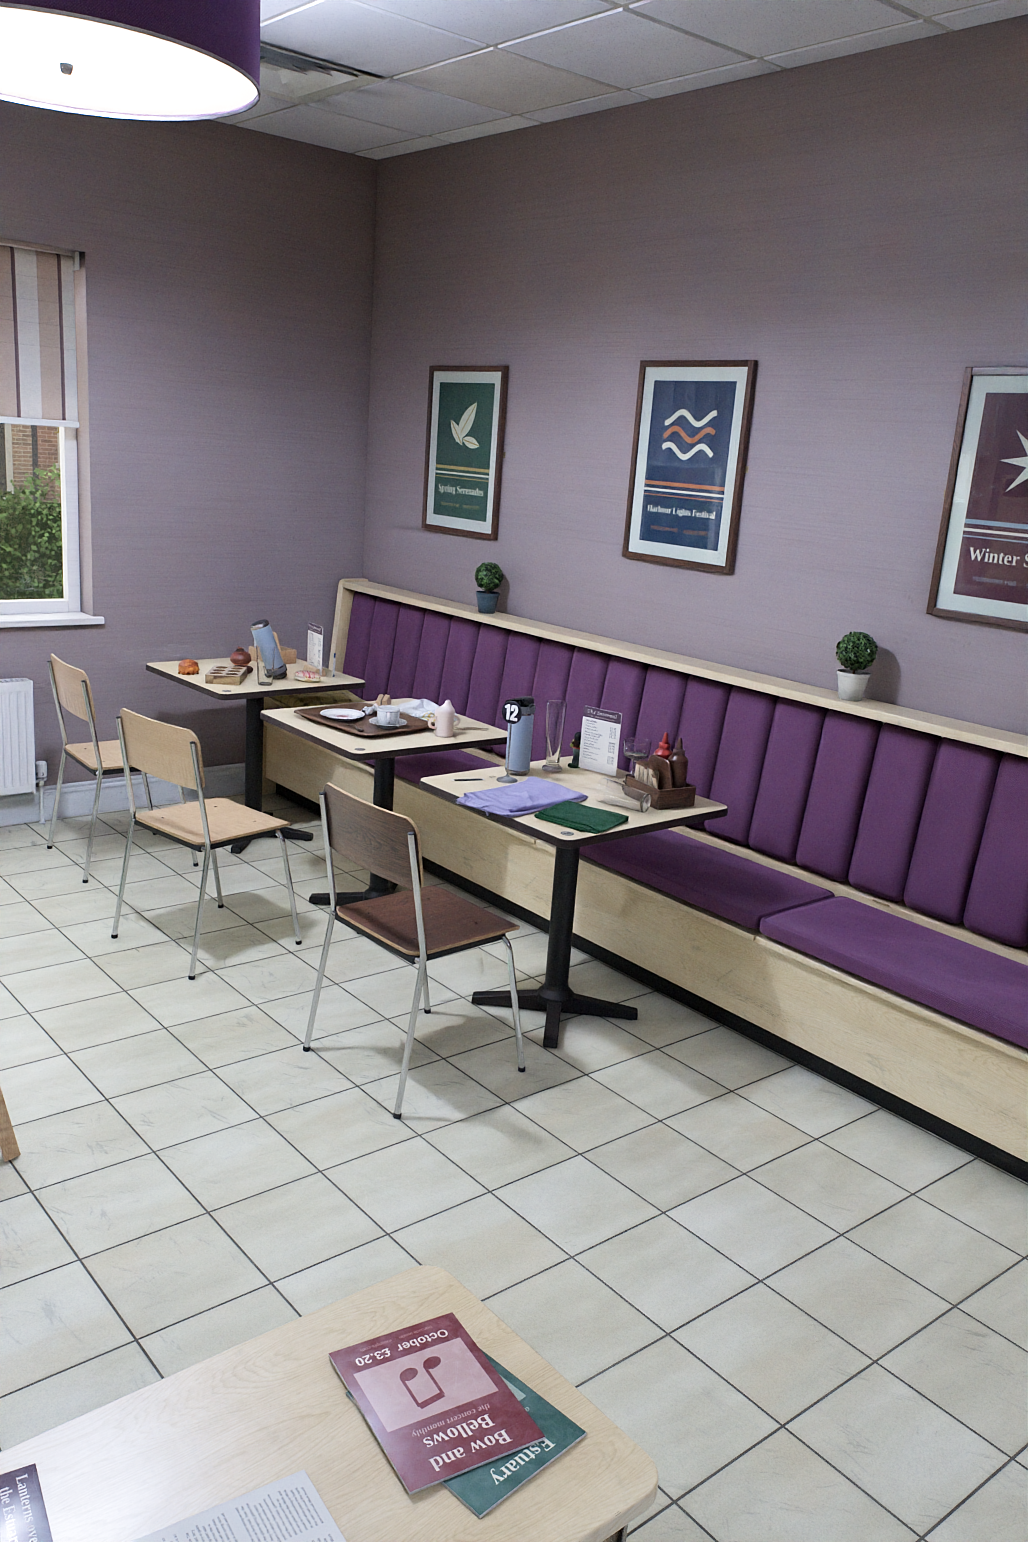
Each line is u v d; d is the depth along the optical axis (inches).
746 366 167.97
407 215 223.85
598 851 167.58
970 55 140.61
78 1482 63.94
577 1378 96.62
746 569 173.01
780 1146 131.12
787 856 164.22
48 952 165.16
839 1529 84.92
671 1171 125.11
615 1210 118.07
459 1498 64.34
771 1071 146.99
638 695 185.17
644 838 173.45
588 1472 66.70
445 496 223.46
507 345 206.73
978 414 143.72
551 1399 71.53
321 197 223.61
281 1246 109.52
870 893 156.24
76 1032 144.51
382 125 202.88
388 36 156.96
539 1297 105.37
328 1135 127.09
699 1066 146.91
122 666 221.07
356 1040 147.21
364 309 234.36
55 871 194.17
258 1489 63.86
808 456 163.02
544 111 186.79
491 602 210.60
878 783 153.39
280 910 184.92
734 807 170.44
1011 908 140.12
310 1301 102.95
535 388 202.56
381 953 172.22
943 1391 98.21
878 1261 113.47
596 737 159.70
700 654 181.30
